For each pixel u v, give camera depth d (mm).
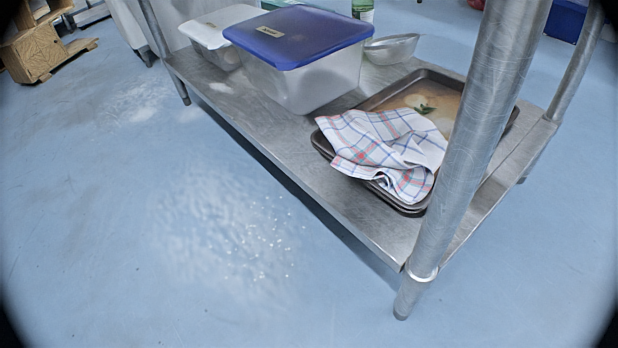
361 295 609
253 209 796
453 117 620
